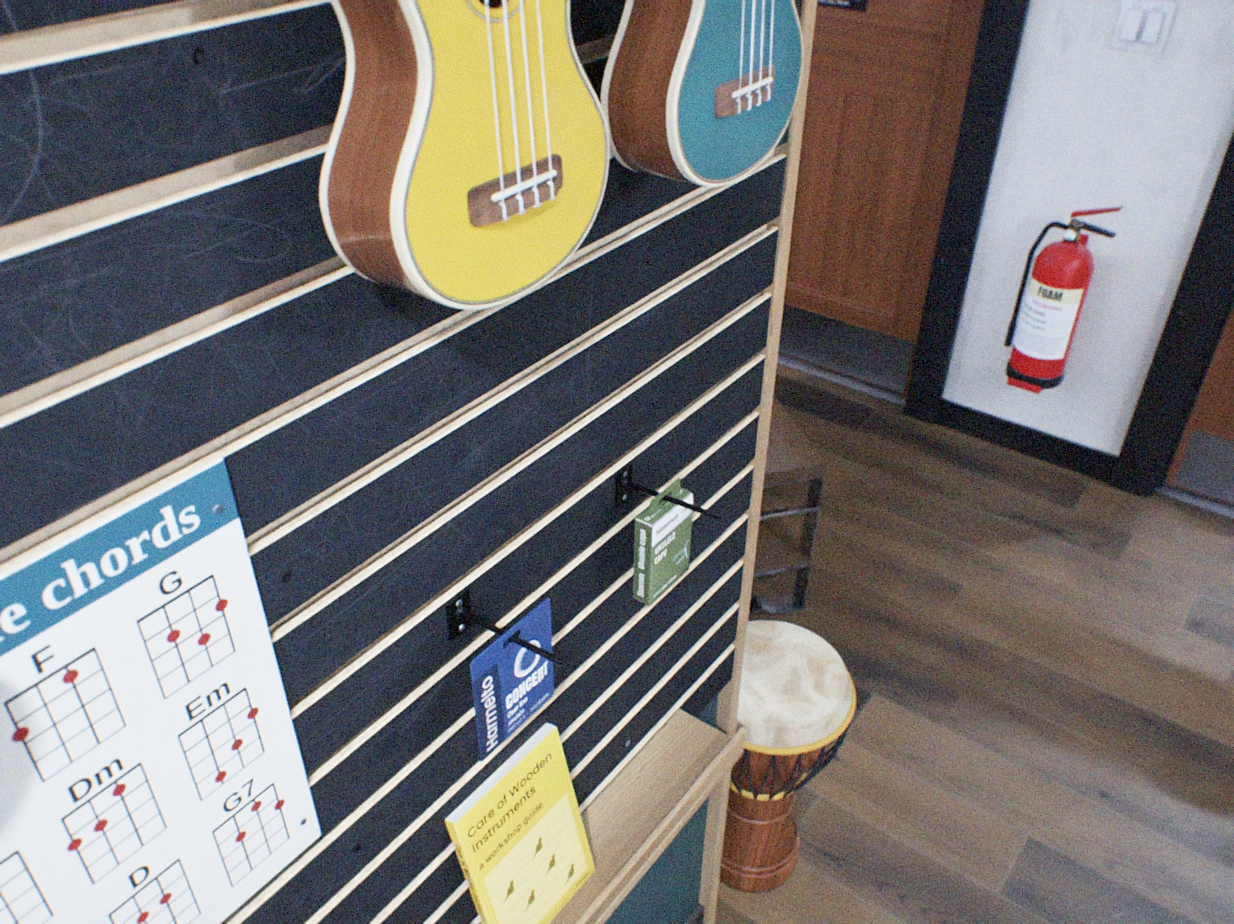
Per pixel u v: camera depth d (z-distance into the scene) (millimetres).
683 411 1099
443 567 831
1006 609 2577
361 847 882
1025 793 2133
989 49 2636
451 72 510
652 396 1005
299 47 557
